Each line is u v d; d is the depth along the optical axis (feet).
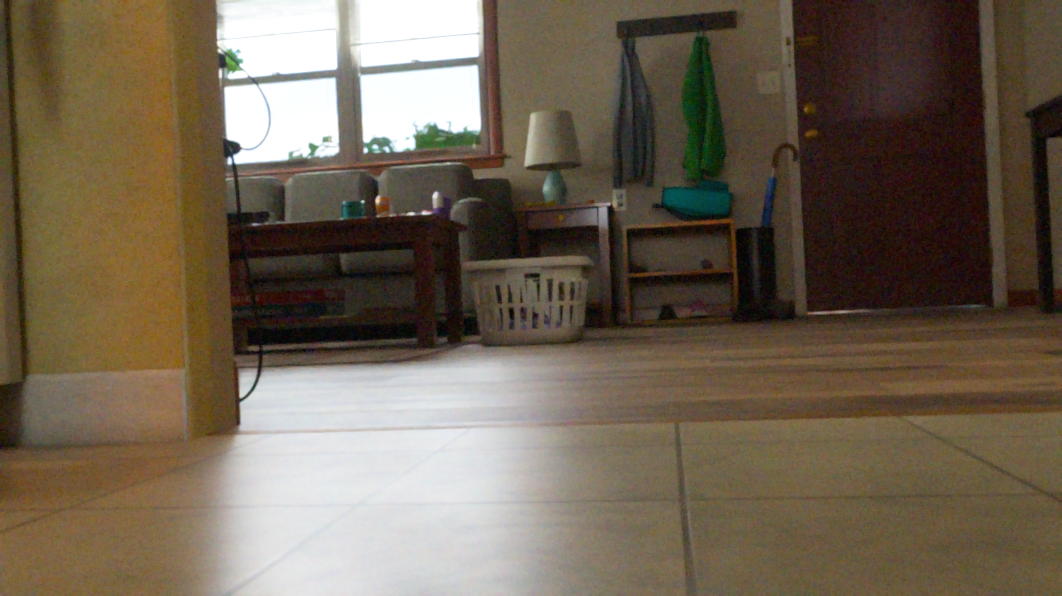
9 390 3.448
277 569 1.611
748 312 14.880
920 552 1.527
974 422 2.900
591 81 15.924
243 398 4.523
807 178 15.398
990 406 3.249
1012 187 14.916
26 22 3.455
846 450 2.513
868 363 5.301
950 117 15.081
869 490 2.008
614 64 15.863
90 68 3.417
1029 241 14.884
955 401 3.431
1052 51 13.847
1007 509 1.784
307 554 1.702
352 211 11.263
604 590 1.408
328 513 2.040
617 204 15.775
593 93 15.921
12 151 3.467
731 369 5.344
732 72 15.567
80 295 3.429
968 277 15.029
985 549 1.526
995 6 14.936
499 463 2.573
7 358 3.355
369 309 10.479
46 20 3.442
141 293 3.393
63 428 3.411
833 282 15.348
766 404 3.617
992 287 14.988
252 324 10.262
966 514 1.761
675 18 15.643
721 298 15.620
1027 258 14.890
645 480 2.236
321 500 2.184
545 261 9.529
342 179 15.422
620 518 1.863
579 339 10.403
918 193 15.145
